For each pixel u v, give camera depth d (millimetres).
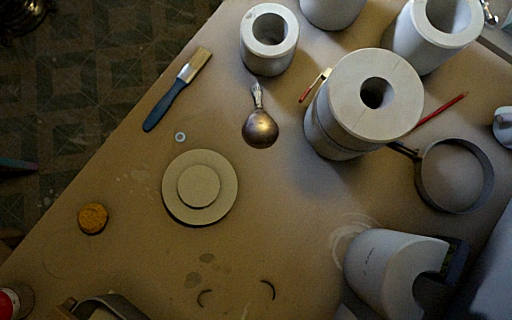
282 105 558
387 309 363
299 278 508
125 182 530
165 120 550
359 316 500
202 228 519
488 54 582
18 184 1373
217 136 546
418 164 532
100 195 525
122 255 510
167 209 524
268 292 504
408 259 374
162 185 512
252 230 520
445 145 551
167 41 1501
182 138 542
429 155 547
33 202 1361
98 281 502
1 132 1411
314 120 458
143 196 526
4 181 1374
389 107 382
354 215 527
